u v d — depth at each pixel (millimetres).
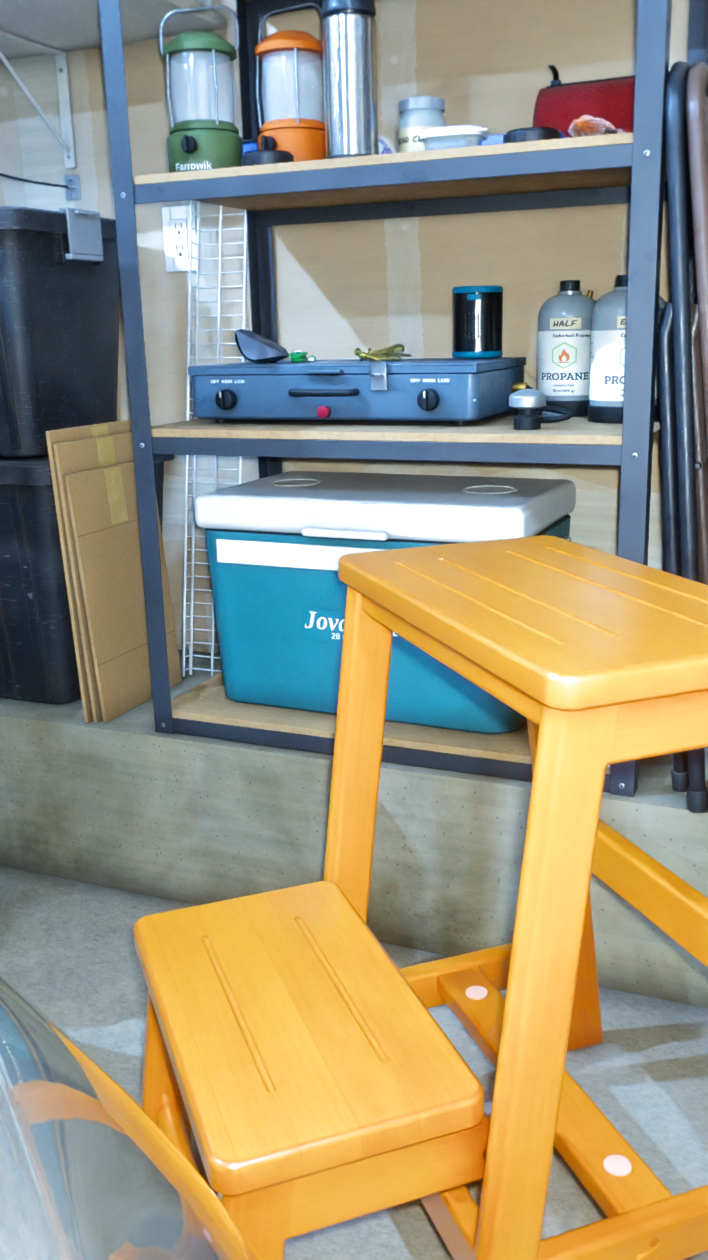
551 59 1736
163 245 2077
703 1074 1408
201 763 1778
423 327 1923
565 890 841
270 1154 841
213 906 1205
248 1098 902
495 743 1626
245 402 1704
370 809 1265
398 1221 1188
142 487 1710
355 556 1204
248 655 1792
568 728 806
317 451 1583
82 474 1804
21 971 1673
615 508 1872
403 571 1124
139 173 2059
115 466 1886
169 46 1584
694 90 1271
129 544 1923
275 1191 877
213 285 2057
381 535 1615
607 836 1275
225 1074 932
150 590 1753
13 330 1818
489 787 1589
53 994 1612
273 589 1737
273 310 2017
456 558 1182
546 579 1074
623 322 1549
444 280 1888
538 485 1759
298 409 1674
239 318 2054
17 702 1984
